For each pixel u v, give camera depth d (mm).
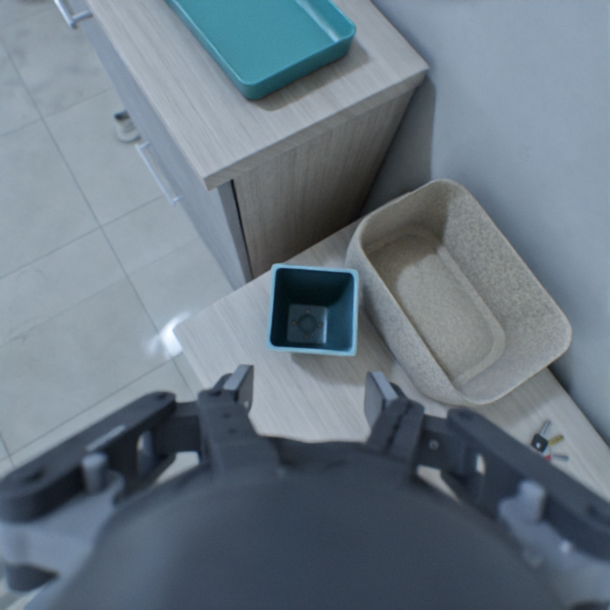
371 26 352
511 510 80
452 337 419
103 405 1143
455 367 409
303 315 417
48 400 1137
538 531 73
